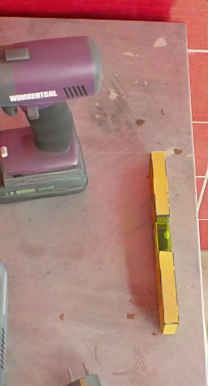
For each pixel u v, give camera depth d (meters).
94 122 0.963
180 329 0.864
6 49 0.716
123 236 0.903
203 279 1.866
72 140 0.876
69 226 0.898
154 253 0.899
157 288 0.881
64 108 0.795
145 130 0.968
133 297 0.872
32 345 0.833
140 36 1.030
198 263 0.901
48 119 0.791
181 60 1.023
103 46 1.015
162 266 0.850
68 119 0.813
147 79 1.002
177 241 0.910
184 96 0.999
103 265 0.884
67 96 0.743
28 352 0.829
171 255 0.857
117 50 1.015
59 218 0.901
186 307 0.876
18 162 0.855
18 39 1.001
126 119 0.971
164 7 1.071
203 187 1.588
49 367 0.825
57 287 0.865
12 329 0.837
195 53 1.172
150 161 0.914
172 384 0.836
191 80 1.236
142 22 1.041
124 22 1.037
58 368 0.826
